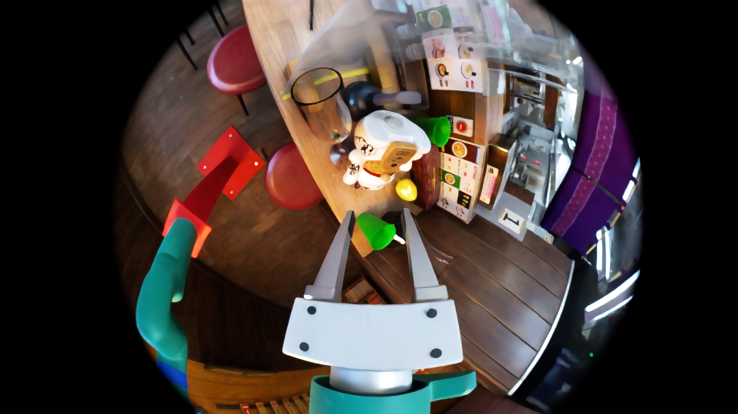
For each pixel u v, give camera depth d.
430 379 0.070
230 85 0.237
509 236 0.495
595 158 0.260
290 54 0.159
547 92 0.511
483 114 0.288
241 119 0.652
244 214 0.963
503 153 0.327
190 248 0.189
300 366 1.004
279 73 0.173
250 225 1.031
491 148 0.351
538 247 0.409
